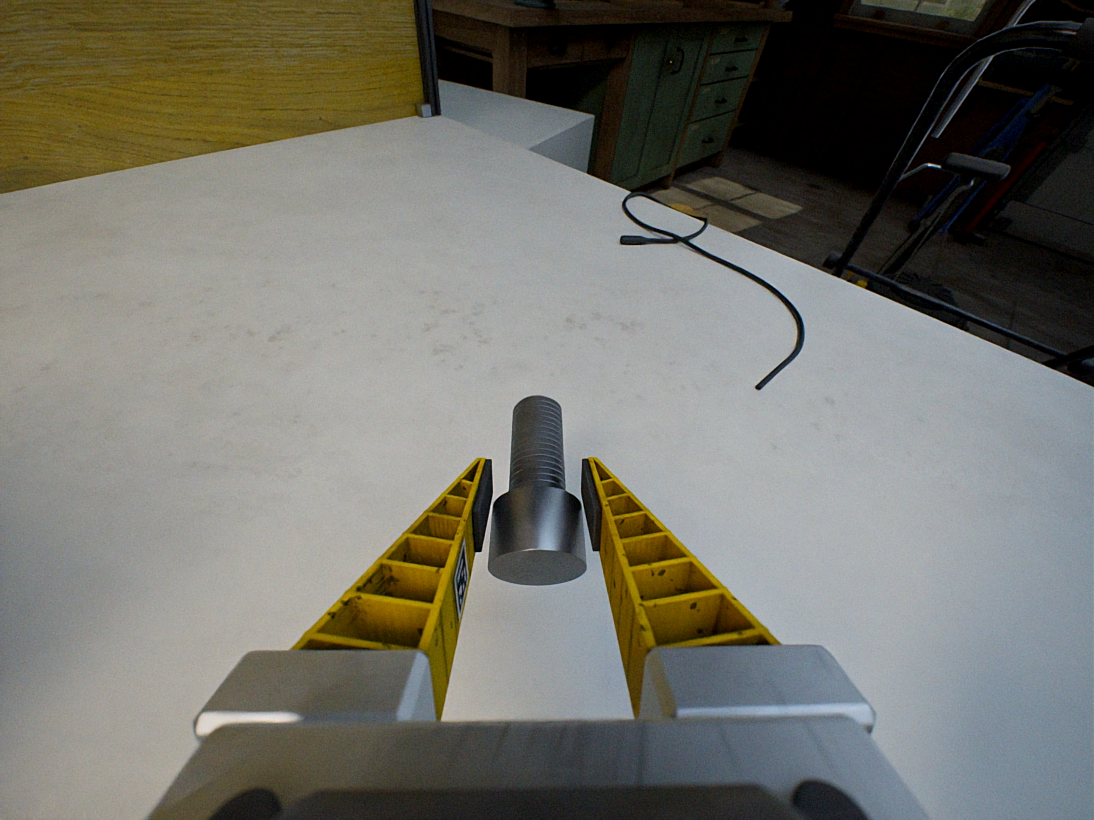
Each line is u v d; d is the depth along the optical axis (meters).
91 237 0.378
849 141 3.103
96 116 0.442
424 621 0.072
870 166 3.095
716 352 0.335
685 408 0.291
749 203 2.685
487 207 0.481
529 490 0.122
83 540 0.200
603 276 0.399
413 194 0.490
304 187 0.481
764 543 0.227
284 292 0.344
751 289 0.405
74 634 0.174
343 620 0.072
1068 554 0.236
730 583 0.211
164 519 0.210
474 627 0.189
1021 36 0.411
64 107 0.422
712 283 0.407
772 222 2.512
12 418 0.242
